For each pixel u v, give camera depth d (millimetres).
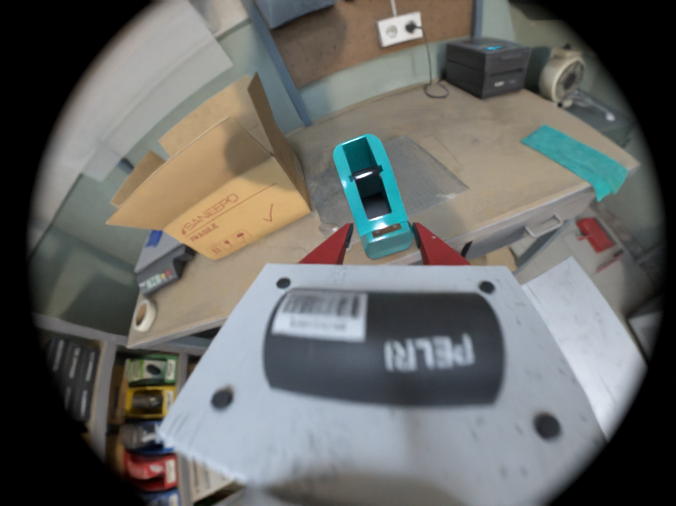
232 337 60
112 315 837
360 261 347
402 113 542
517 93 451
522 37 477
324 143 578
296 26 415
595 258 823
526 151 344
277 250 421
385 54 540
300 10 354
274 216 414
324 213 428
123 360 806
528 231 371
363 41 483
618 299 684
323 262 117
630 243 721
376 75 600
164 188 244
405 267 82
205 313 405
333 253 125
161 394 734
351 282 78
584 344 195
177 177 240
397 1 389
